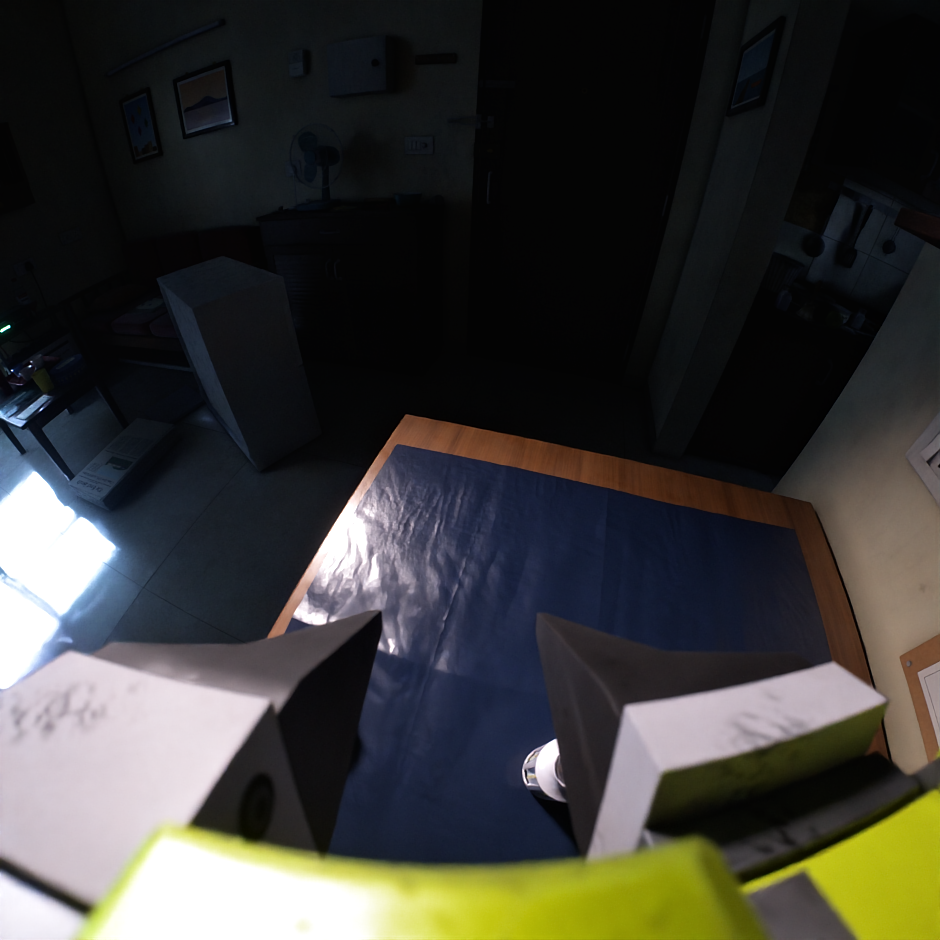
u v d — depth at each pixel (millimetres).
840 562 476
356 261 1680
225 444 1628
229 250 1929
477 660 364
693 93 1116
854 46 743
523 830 252
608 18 985
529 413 1936
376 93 1350
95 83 1251
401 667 351
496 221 1740
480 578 433
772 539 497
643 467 592
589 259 1774
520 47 1141
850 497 483
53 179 1394
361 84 1272
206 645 53
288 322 1300
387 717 315
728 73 1012
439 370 2184
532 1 989
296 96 1389
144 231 2057
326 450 1645
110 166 1688
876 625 371
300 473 1533
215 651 51
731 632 393
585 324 2027
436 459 571
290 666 51
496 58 1190
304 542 1294
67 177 1479
